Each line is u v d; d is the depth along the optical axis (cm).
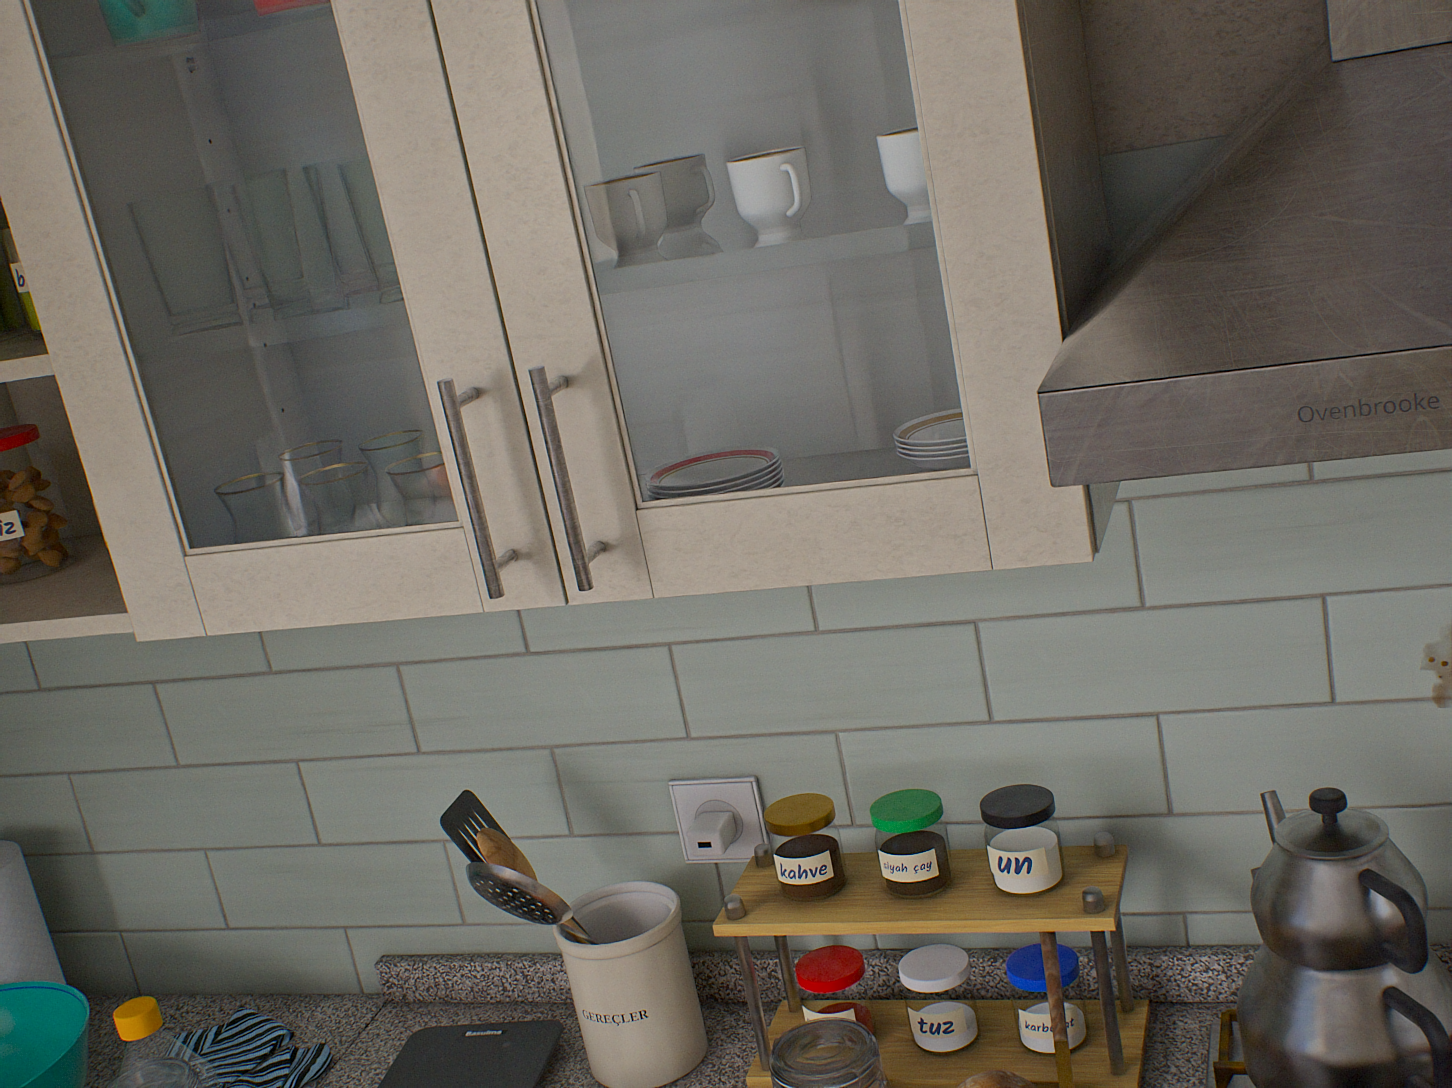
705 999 179.9
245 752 189.5
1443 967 138.2
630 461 128.2
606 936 174.2
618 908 173.9
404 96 123.6
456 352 129.0
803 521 125.4
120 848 199.3
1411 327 96.3
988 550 122.1
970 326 117.2
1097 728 159.9
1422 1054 132.9
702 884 178.0
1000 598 158.5
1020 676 160.4
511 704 177.5
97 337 137.7
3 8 130.5
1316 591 149.9
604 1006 164.8
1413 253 100.0
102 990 207.6
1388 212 102.9
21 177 134.9
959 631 160.7
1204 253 105.5
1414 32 111.8
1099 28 140.1
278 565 139.9
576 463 129.1
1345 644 150.7
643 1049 165.7
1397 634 149.1
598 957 162.7
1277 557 149.9
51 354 139.5
